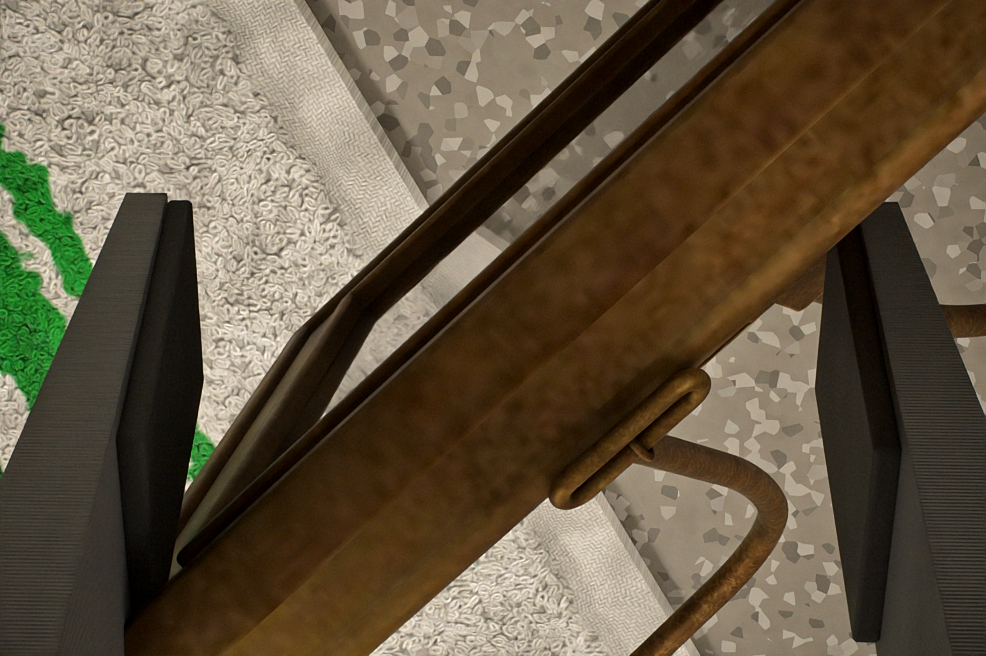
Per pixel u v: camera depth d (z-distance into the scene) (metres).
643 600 0.397
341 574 0.192
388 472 0.183
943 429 0.182
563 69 0.368
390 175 0.374
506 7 0.365
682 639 0.286
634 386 0.185
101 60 0.373
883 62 0.177
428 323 0.192
